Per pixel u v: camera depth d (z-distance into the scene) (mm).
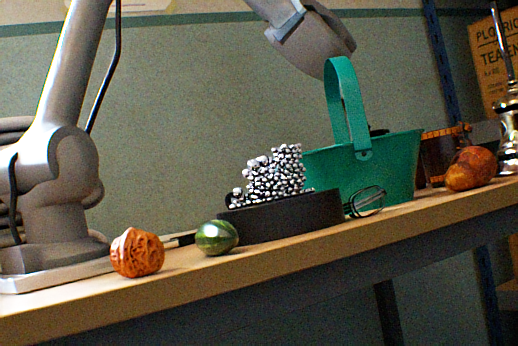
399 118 1467
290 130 1310
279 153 663
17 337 420
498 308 1479
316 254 551
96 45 725
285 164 651
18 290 552
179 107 1192
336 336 1301
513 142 823
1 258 652
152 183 1146
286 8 967
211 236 543
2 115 1027
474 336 1504
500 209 736
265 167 643
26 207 633
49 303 438
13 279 554
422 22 1552
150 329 506
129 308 463
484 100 1491
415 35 1532
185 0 1228
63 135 625
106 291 458
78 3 727
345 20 1425
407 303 1408
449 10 1611
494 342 1499
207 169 1204
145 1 1183
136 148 1139
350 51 1016
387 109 1451
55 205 630
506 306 1457
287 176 645
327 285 597
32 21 1071
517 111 822
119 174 1117
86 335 480
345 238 569
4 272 652
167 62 1192
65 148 617
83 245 630
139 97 1155
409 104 1489
